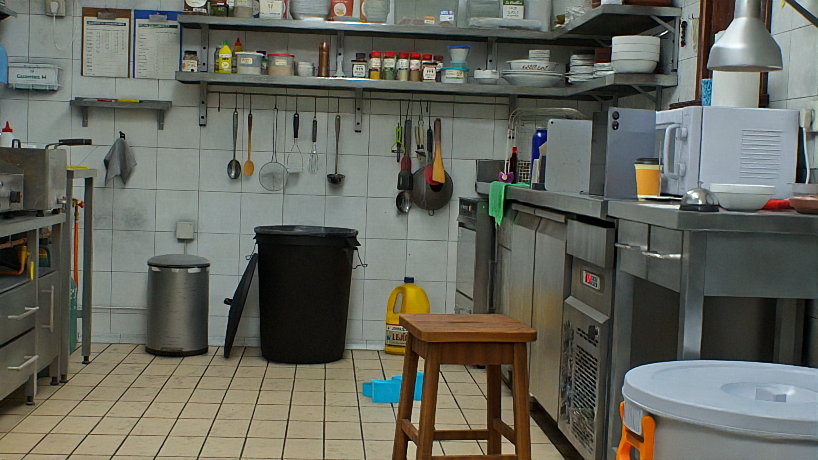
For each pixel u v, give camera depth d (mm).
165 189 5407
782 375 2218
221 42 5377
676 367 2232
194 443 3600
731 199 2478
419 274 5519
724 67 2817
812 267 2437
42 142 5351
